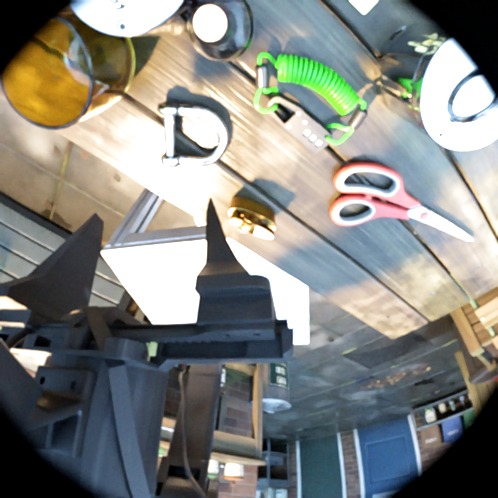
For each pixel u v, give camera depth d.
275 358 0.100
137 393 0.094
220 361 0.107
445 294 0.372
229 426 1.855
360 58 0.190
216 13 0.104
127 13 0.118
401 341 1.874
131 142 0.250
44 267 0.141
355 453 3.574
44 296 0.135
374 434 3.523
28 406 0.052
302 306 0.566
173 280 0.536
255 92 0.215
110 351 0.088
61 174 1.115
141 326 0.120
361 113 0.197
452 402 2.669
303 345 1.973
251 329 0.091
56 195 1.195
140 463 0.080
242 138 0.242
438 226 0.281
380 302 0.392
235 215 0.257
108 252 0.494
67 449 0.070
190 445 0.294
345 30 0.178
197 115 0.218
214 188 0.279
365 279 0.359
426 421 3.041
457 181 0.251
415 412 3.188
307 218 0.298
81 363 0.090
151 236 0.504
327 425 3.638
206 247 0.128
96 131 0.244
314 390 2.620
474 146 0.150
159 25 0.123
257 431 1.403
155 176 0.274
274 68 0.201
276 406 1.790
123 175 1.100
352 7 0.166
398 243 0.313
